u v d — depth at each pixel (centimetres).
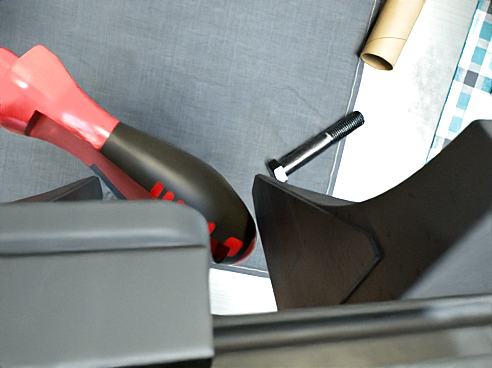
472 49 45.0
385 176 46.5
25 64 10.7
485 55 45.3
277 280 12.6
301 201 9.9
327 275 8.5
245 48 41.9
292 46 42.5
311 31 42.5
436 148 46.4
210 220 12.7
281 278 12.1
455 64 45.4
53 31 39.3
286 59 42.6
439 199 5.0
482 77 45.7
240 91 42.6
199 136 42.8
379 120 45.3
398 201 5.9
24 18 38.7
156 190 12.2
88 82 40.5
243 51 41.9
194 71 41.6
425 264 5.4
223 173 43.8
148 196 13.8
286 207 11.2
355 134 45.2
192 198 12.4
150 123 41.9
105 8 39.5
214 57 41.6
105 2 39.4
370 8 42.9
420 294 5.7
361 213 7.1
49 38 39.3
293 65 42.9
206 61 41.6
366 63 43.7
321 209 8.8
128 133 12.4
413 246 5.6
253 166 44.1
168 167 12.4
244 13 41.3
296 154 42.5
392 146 46.0
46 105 11.1
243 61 42.1
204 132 42.8
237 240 13.5
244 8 41.2
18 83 10.5
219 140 43.2
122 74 40.8
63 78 11.6
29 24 38.9
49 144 41.0
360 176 46.1
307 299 9.9
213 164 43.5
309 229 9.5
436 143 46.3
